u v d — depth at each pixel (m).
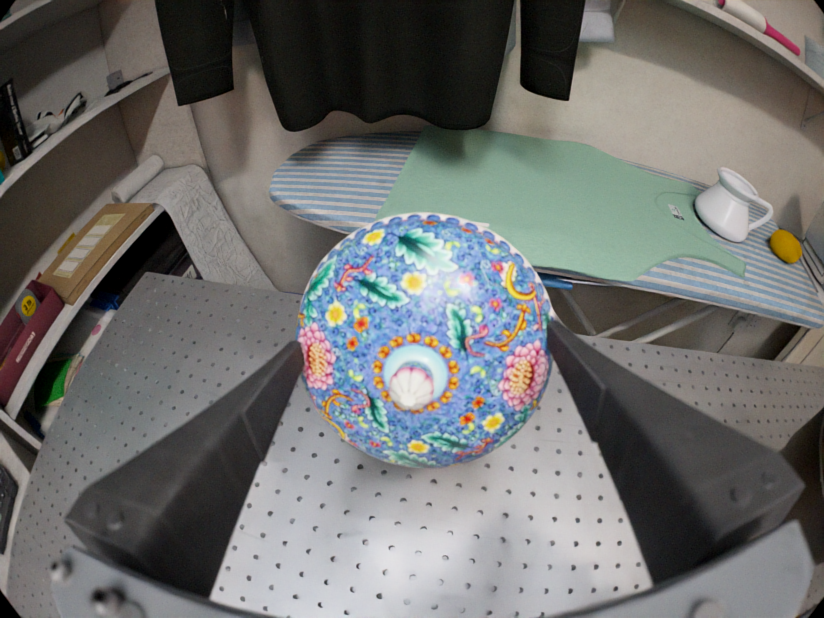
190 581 0.056
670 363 0.427
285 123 0.504
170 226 1.034
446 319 0.138
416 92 0.504
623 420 0.080
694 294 0.442
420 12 0.401
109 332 0.478
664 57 0.523
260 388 0.112
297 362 0.145
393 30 0.429
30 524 0.236
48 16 0.310
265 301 0.516
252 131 0.880
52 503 0.273
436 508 0.330
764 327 0.921
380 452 0.160
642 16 0.476
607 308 1.064
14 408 0.407
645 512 0.064
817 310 0.388
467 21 0.366
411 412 0.147
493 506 0.329
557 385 0.418
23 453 0.513
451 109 0.462
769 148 0.544
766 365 0.406
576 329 1.161
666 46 0.503
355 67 0.479
